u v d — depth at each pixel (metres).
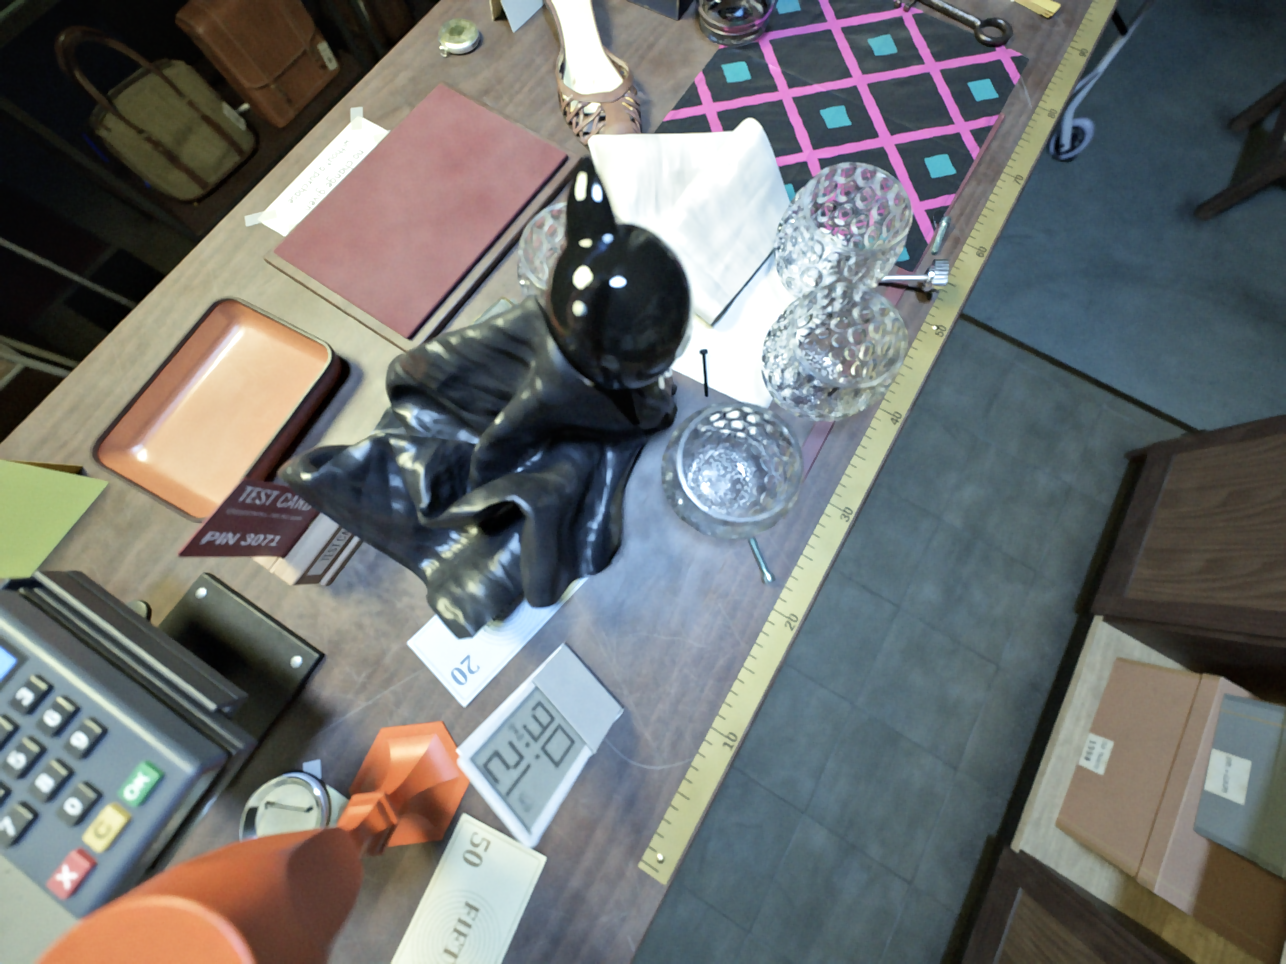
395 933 0.252
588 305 0.147
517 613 0.291
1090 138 1.414
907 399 0.328
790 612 0.293
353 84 1.278
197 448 0.312
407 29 1.415
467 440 0.303
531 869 0.258
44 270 1.388
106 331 1.326
